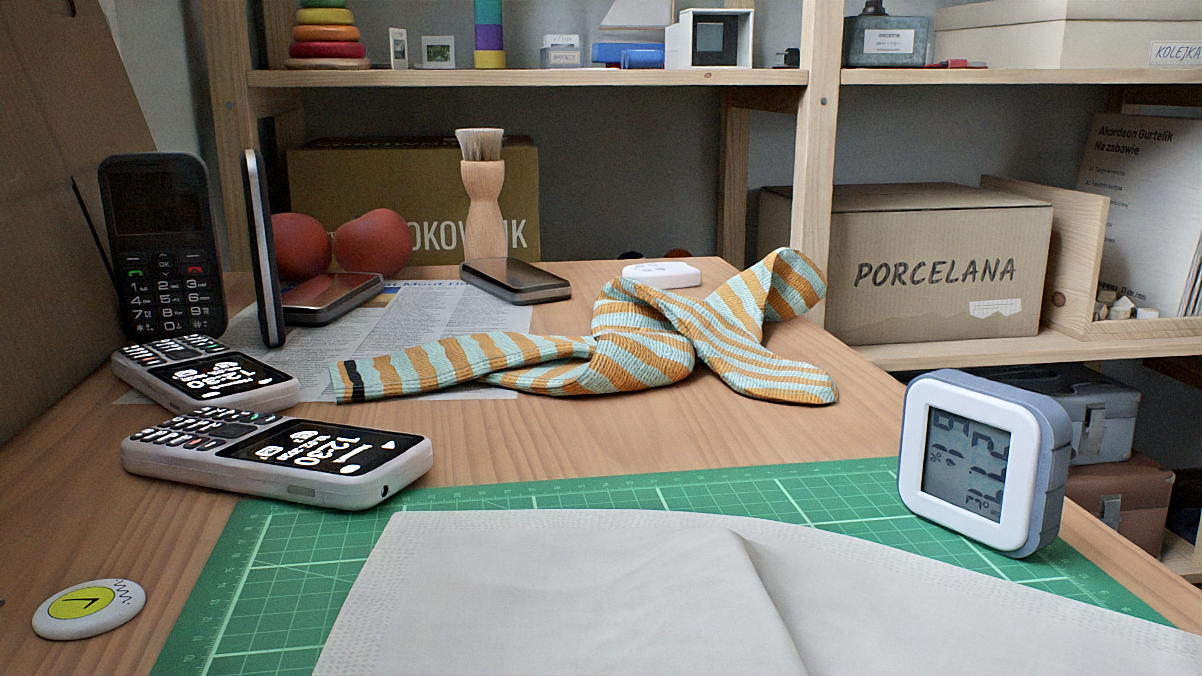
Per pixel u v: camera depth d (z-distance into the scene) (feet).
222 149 3.647
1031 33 4.409
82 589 0.980
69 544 1.104
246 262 3.780
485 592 0.974
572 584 0.983
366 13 4.922
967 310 4.614
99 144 2.063
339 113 5.038
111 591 0.975
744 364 1.664
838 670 0.844
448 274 2.593
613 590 0.935
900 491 1.150
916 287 4.531
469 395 1.610
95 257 1.861
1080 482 4.855
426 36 4.569
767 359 1.710
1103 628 0.908
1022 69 4.081
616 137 5.308
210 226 1.862
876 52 4.099
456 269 2.660
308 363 1.792
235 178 3.684
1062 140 5.744
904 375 5.221
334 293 2.151
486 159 2.522
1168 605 0.971
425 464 1.255
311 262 2.418
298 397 1.548
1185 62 4.306
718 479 1.253
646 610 0.849
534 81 3.769
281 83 3.621
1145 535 5.006
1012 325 4.681
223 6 3.509
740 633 0.753
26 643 0.911
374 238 2.411
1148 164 5.002
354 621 0.923
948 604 0.950
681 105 5.316
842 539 1.083
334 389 1.579
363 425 1.476
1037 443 0.991
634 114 5.289
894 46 4.104
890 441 1.407
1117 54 4.244
